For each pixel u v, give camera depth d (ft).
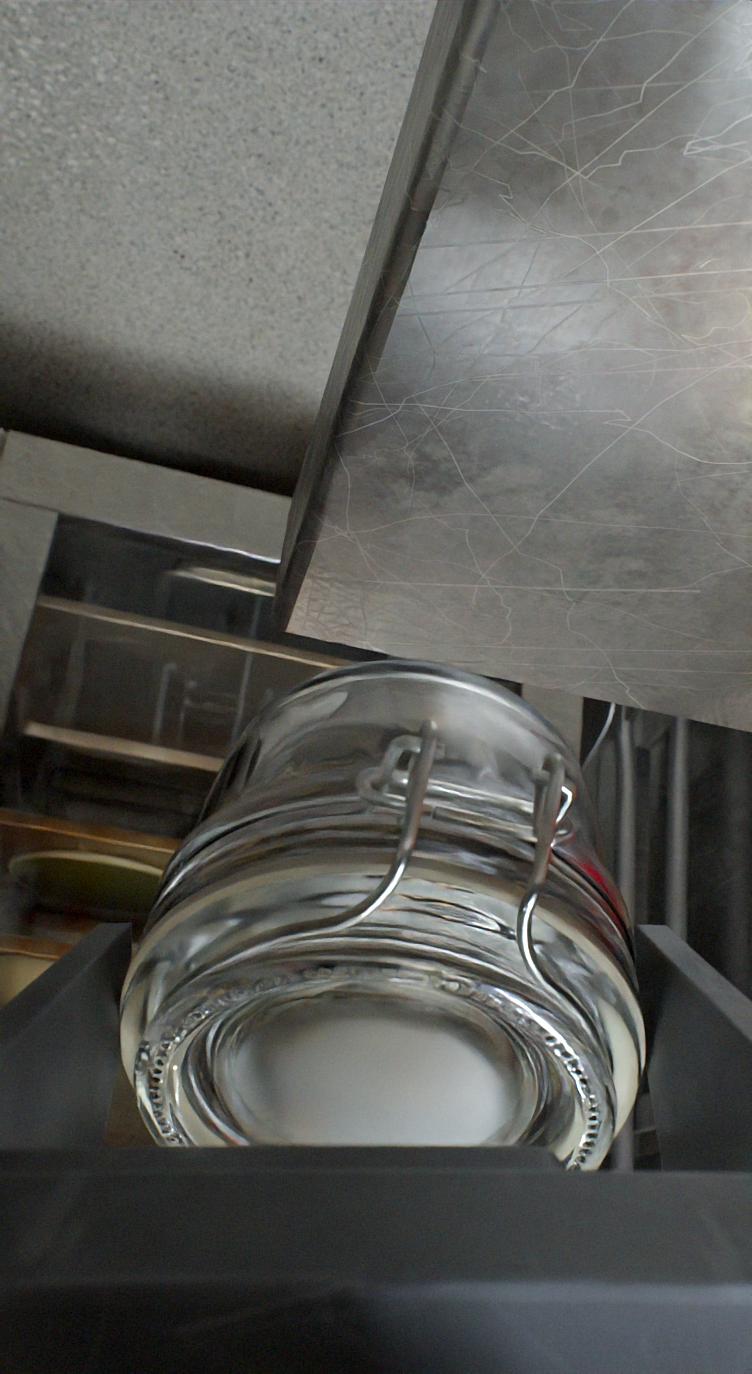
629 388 0.752
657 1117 0.572
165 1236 0.294
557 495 0.849
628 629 0.990
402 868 0.500
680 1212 0.309
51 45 4.130
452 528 0.896
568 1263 0.282
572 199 0.638
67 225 4.770
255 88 4.169
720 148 0.605
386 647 1.058
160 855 4.908
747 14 0.549
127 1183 0.324
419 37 3.949
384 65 4.043
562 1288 0.274
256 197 4.547
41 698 5.849
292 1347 0.273
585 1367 0.274
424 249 0.676
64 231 4.798
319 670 5.305
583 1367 0.274
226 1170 0.332
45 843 4.923
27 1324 0.273
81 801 7.581
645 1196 0.318
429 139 0.625
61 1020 0.489
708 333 0.707
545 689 5.033
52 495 4.870
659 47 0.565
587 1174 0.331
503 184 0.635
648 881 6.332
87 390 5.582
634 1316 0.274
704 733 6.038
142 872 5.017
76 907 5.642
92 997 0.539
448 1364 0.274
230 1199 0.314
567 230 0.655
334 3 3.888
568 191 0.634
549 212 0.647
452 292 0.700
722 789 5.724
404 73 4.059
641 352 0.725
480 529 0.893
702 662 1.022
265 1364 0.273
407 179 0.665
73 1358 0.273
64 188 4.621
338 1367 0.274
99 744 6.140
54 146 4.467
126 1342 0.273
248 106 4.230
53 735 6.107
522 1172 0.331
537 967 0.524
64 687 5.720
